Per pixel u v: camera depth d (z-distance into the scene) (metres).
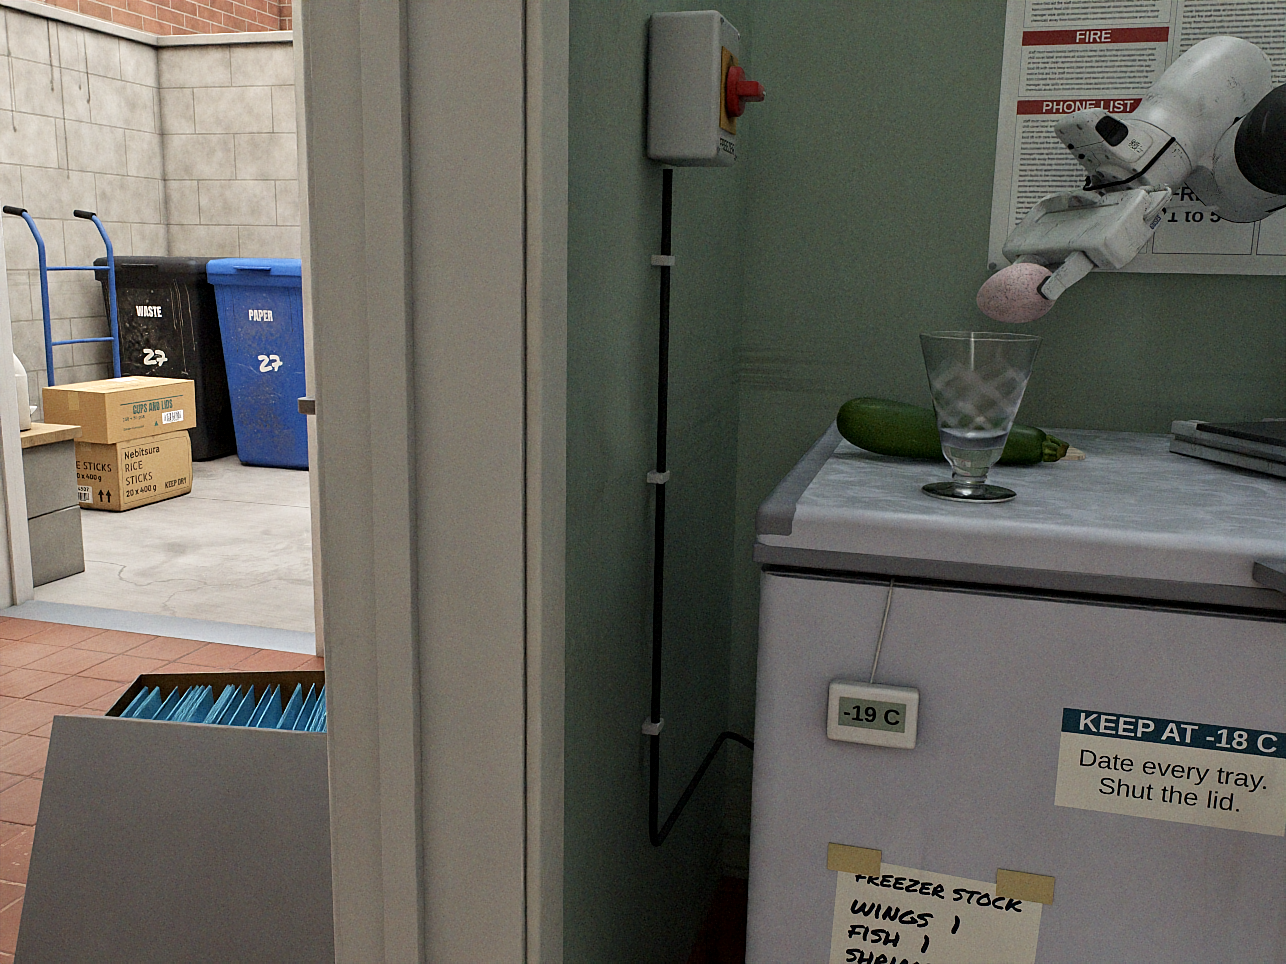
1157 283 1.337
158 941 1.562
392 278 0.759
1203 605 0.794
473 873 0.839
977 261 1.387
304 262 2.714
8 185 4.977
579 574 0.906
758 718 0.895
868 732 0.849
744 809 1.600
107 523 4.262
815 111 1.407
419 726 0.826
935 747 0.852
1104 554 0.788
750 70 1.418
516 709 0.805
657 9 1.005
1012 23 1.328
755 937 0.924
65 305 5.339
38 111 5.107
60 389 4.365
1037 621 0.815
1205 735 0.797
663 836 1.185
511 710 0.806
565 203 0.781
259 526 4.260
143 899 1.576
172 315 5.331
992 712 0.835
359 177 0.765
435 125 0.744
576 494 0.885
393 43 0.730
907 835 0.870
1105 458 1.077
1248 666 0.781
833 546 0.840
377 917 0.869
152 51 5.776
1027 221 1.232
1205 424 1.047
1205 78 1.113
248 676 1.974
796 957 0.913
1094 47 1.309
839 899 0.894
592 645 0.952
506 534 0.782
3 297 3.150
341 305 0.786
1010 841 0.849
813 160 1.418
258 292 5.167
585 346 0.881
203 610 3.259
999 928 0.862
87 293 5.466
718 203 1.296
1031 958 0.860
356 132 0.760
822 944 0.905
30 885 1.598
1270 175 1.047
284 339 5.187
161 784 1.605
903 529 0.823
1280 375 1.318
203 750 1.607
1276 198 1.087
